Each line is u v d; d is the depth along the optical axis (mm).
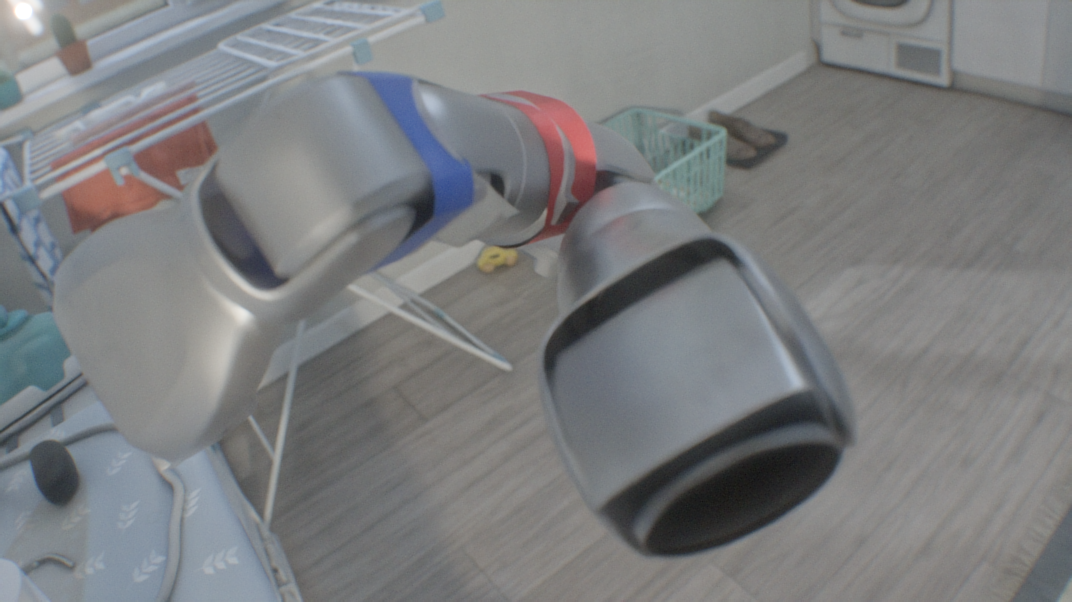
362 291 1553
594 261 245
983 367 1504
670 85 2661
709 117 2724
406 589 1438
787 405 155
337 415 1943
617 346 198
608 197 287
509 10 2170
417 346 2112
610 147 340
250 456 1887
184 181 1365
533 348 1978
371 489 1692
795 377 154
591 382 194
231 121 1826
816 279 1913
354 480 1729
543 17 2247
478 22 2126
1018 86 2393
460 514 1570
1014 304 1629
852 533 1281
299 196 197
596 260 245
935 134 2375
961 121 2406
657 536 183
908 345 1627
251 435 1957
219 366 231
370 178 200
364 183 199
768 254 2058
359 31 1333
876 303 1774
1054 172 2018
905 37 2659
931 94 2626
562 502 1530
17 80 1512
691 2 2577
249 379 245
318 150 198
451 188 234
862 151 2398
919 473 1341
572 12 2301
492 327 2099
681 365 175
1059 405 1355
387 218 210
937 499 1281
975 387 1467
